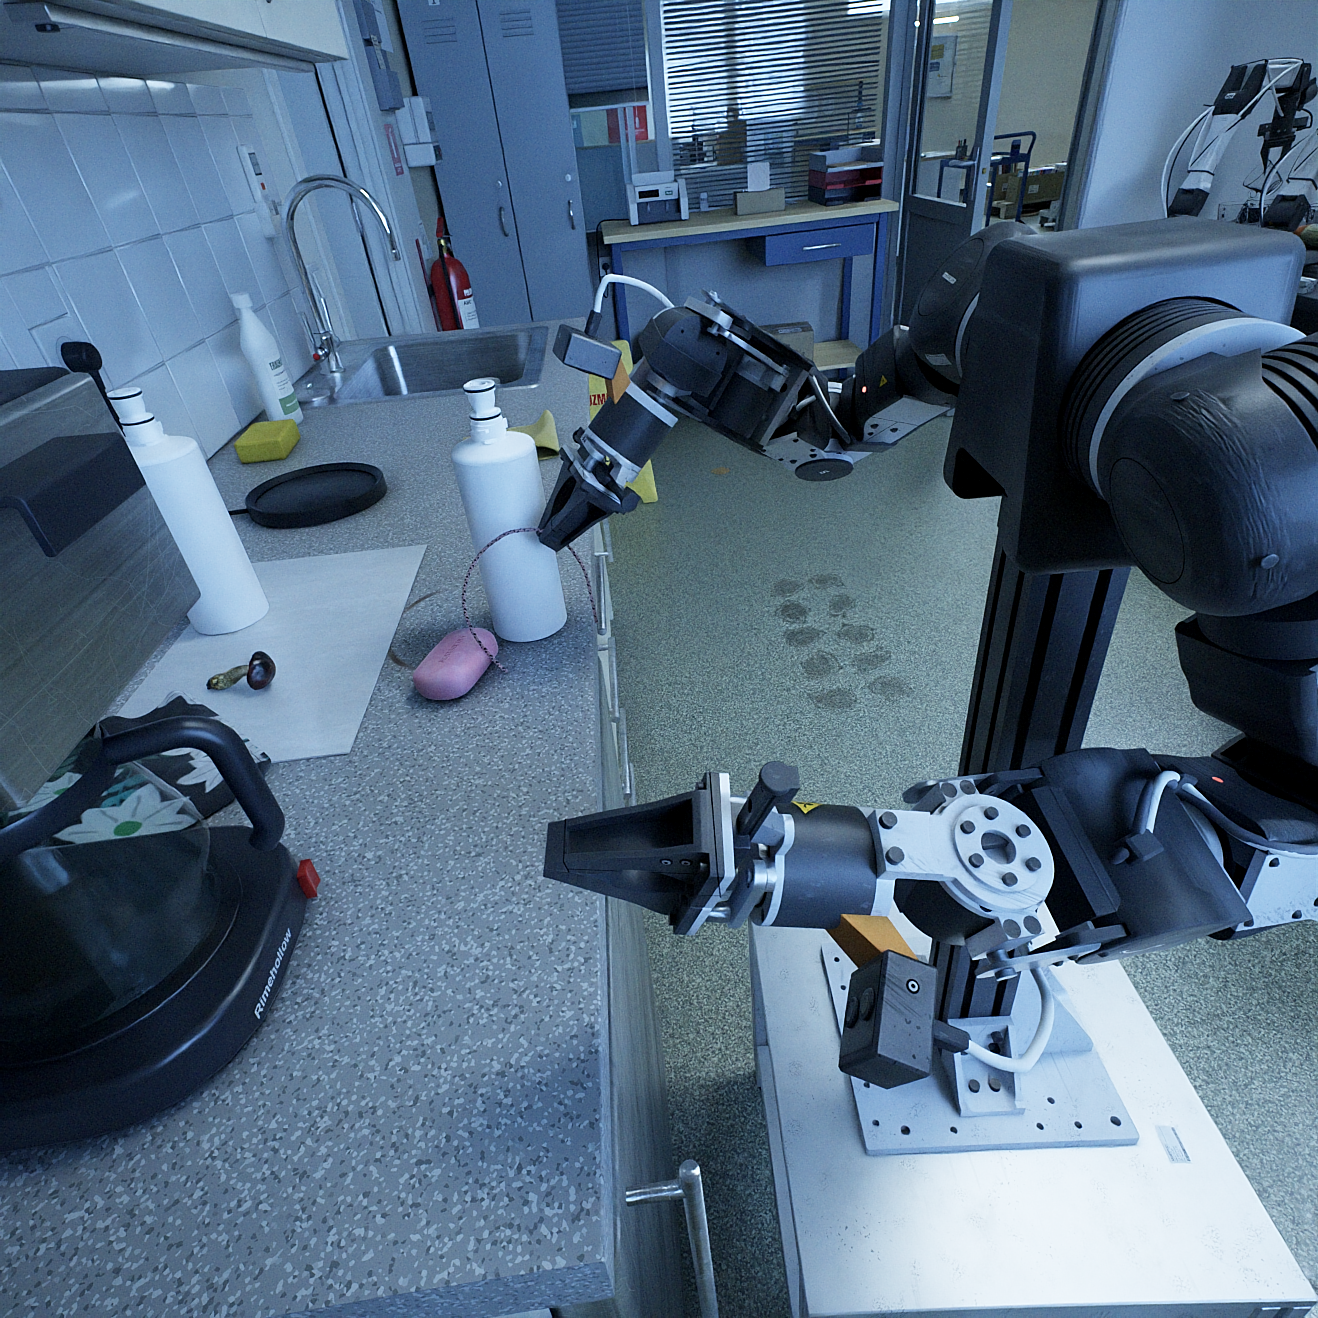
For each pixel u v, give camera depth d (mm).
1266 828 373
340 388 1620
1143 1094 789
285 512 1028
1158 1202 717
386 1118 401
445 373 1967
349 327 2066
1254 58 2761
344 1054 431
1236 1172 732
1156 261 389
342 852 553
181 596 410
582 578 859
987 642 593
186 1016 415
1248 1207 710
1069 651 539
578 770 602
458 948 479
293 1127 403
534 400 1445
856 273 4225
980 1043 792
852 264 4200
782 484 3302
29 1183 395
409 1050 429
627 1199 460
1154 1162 742
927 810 384
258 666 708
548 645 752
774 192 3615
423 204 3244
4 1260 369
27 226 971
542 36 3204
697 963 1467
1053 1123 764
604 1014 457
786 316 4311
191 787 610
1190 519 313
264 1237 365
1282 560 302
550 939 478
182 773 621
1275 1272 674
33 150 1002
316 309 1656
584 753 617
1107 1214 712
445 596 851
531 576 722
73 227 1053
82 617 338
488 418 661
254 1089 421
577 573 870
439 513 1043
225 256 1455
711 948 1491
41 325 968
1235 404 304
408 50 3194
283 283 1697
